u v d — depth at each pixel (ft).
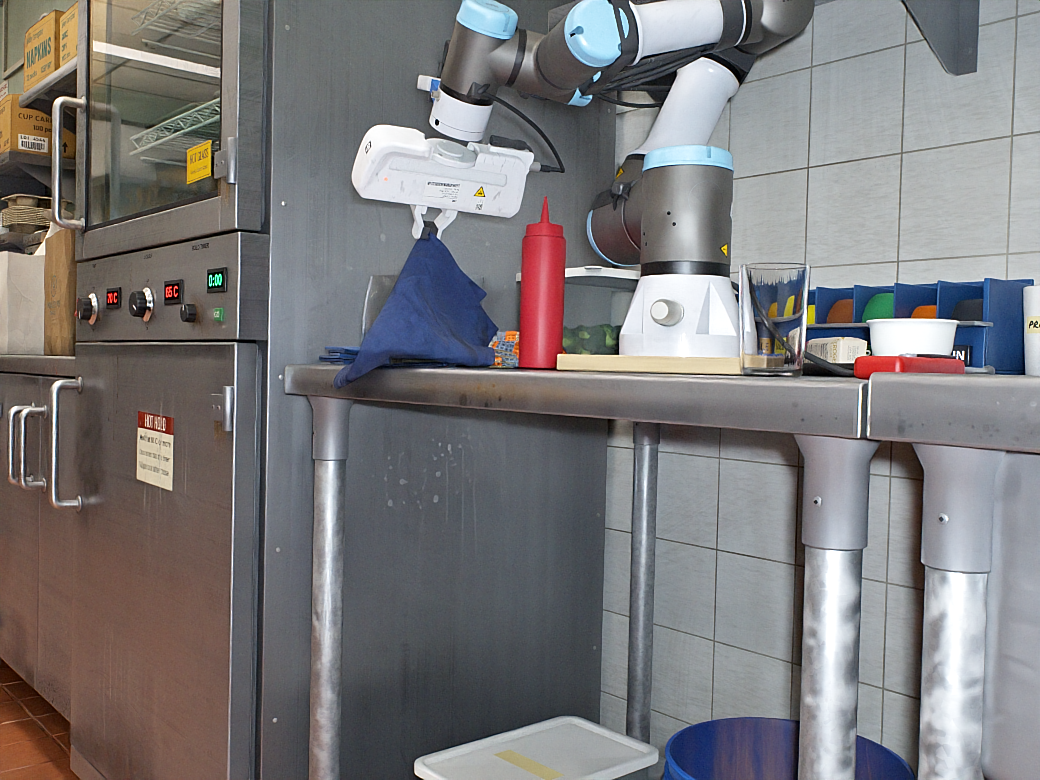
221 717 4.531
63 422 6.821
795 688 5.081
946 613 2.188
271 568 4.582
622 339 3.294
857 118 4.819
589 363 3.124
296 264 4.607
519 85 3.562
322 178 4.673
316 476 4.307
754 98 5.275
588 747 4.600
